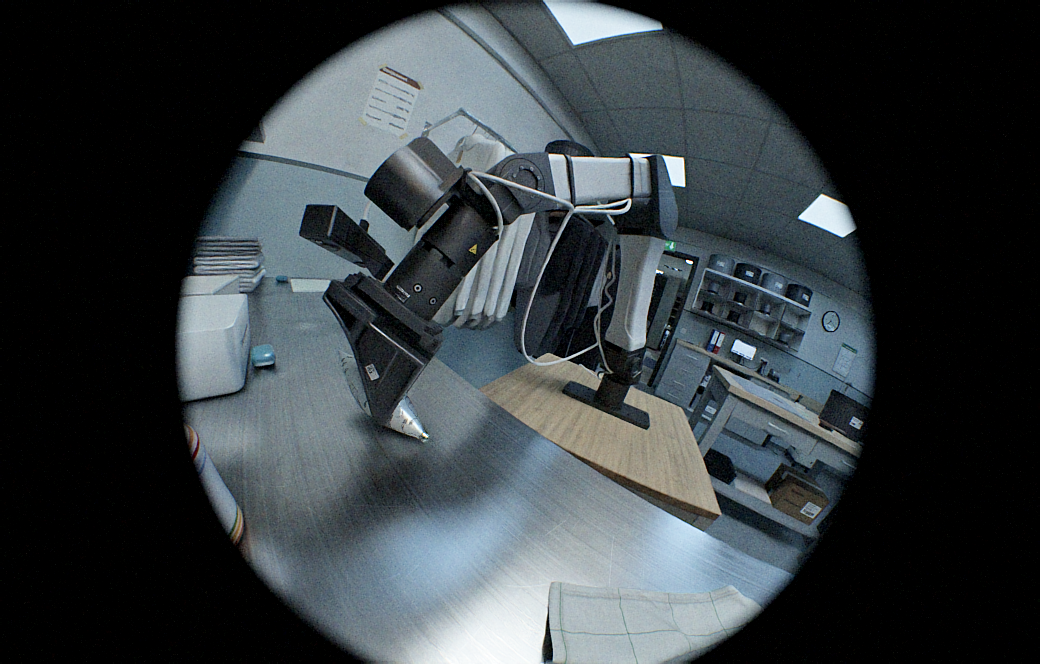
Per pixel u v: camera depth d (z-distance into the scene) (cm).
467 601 8.8
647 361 530.8
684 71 64.9
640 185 25.4
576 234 123.3
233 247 31.0
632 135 145.3
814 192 84.8
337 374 24.7
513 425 26.7
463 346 158.5
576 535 14.7
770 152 84.5
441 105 75.8
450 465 18.5
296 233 59.8
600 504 18.1
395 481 15.1
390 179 13.5
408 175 13.9
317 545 8.3
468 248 18.9
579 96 118.2
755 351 236.3
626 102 109.8
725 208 187.5
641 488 27.3
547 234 104.2
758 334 223.3
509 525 14.6
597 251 140.6
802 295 177.2
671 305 685.0
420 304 18.3
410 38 45.8
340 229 13.5
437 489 15.8
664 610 8.9
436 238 17.6
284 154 42.8
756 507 95.3
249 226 44.5
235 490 7.6
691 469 31.6
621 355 39.3
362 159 66.0
